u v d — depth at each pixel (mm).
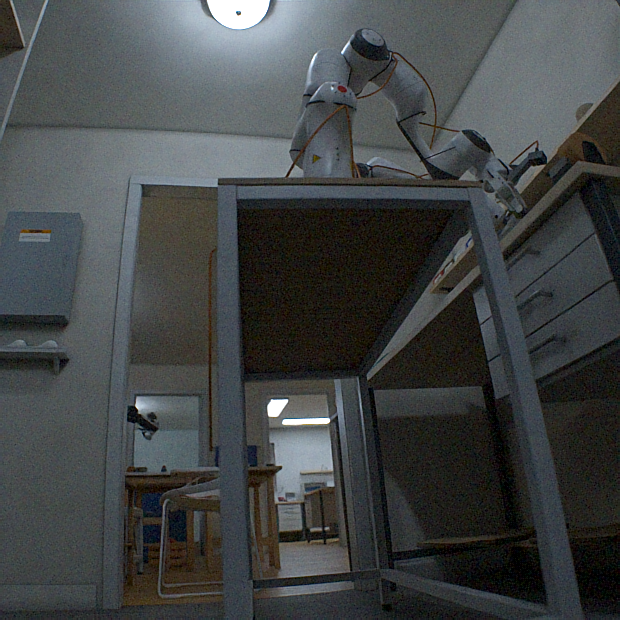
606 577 1482
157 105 2588
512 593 1482
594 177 906
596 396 1241
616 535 1002
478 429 2364
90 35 2143
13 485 1863
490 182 1268
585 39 1709
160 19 2113
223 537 591
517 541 1451
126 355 2188
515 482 2151
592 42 1675
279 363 1684
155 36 2193
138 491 4554
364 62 1274
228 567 577
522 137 2134
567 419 1843
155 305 4855
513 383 721
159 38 2206
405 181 849
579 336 934
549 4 1894
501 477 2160
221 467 627
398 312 1295
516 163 2186
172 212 3495
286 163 2829
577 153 1005
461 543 1509
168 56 2306
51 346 2064
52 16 2027
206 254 4056
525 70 2085
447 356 1881
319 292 1208
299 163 1225
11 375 2044
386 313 1355
